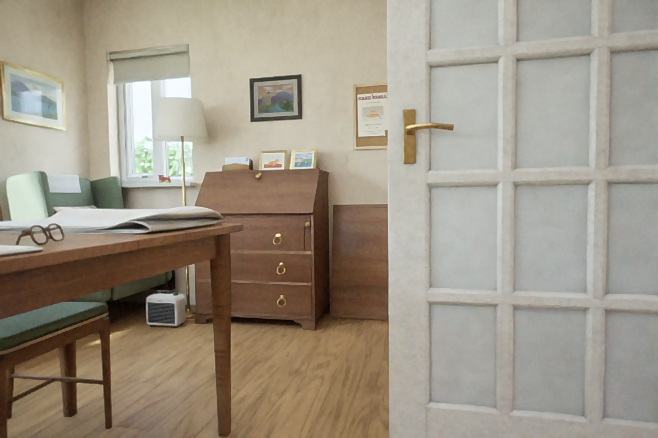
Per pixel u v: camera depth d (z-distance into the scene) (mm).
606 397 1119
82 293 875
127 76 3476
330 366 2121
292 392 1841
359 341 2487
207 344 2468
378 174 3011
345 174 3065
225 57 3227
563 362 1139
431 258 1203
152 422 1606
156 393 1848
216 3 3221
